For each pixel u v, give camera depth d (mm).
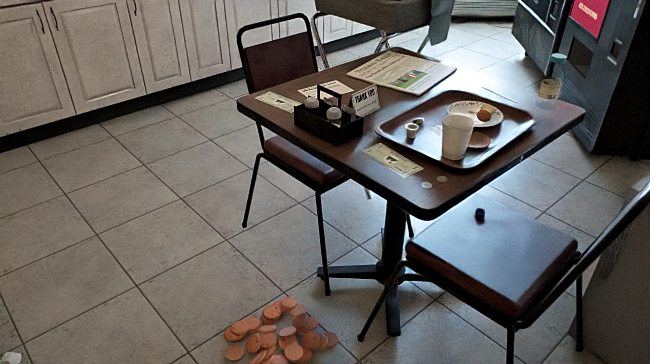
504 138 1301
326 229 2163
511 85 1611
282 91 1563
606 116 2473
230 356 1608
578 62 2942
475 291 1276
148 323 1733
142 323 1733
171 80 3094
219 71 3301
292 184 2449
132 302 1812
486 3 4546
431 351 1642
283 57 1915
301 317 1721
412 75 1656
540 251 1371
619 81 2368
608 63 2455
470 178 1158
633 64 2318
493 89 1584
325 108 1328
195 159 2639
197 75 3202
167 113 3089
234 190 2403
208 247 2062
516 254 1361
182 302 1814
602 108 2498
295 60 1955
